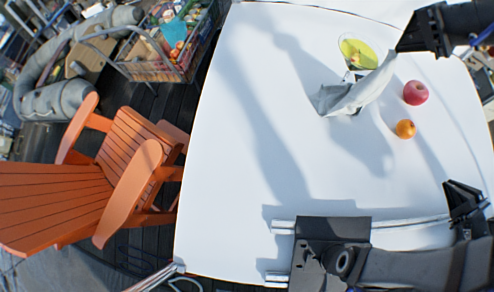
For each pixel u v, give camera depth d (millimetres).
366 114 479
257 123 475
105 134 1371
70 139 598
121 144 796
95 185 662
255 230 395
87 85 913
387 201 402
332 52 553
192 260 372
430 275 89
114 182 750
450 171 414
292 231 365
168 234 1118
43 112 847
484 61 607
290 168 438
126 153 790
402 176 420
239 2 649
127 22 1190
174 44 1132
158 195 1206
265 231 394
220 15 1284
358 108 415
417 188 407
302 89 506
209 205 414
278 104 492
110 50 1308
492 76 914
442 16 122
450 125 466
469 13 84
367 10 595
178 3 1116
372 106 488
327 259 300
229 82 518
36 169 408
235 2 648
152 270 1026
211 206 413
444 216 345
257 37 577
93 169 726
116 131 813
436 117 476
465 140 445
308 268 324
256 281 356
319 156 445
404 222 354
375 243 370
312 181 427
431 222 346
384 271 151
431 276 88
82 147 1337
